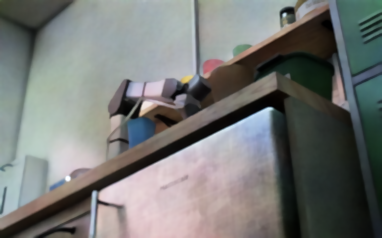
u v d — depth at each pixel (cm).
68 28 352.4
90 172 161.4
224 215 121.3
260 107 130.7
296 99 128.0
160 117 229.0
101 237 146.7
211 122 135.4
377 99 127.2
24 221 178.3
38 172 300.4
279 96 127.4
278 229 110.6
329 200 119.3
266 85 127.7
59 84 332.1
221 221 121.2
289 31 190.5
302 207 113.7
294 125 123.3
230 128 130.3
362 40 136.5
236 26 243.9
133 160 150.1
